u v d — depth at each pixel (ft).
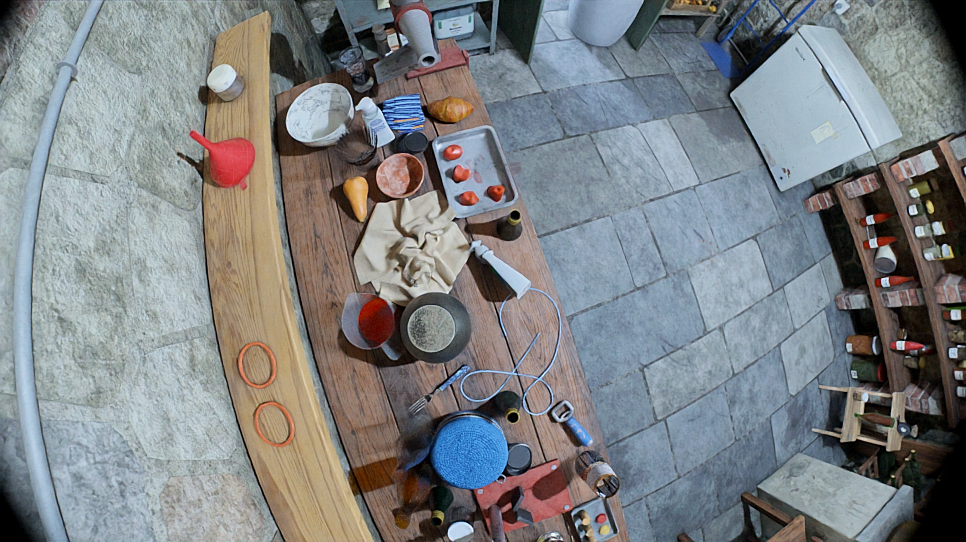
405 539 2.147
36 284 0.540
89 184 0.806
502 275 2.390
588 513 2.186
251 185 1.582
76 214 0.732
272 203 1.594
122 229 0.966
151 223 1.145
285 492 1.258
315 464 1.298
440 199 2.728
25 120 0.527
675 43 6.666
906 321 3.855
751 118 5.850
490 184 2.752
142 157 1.124
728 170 5.910
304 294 2.569
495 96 6.152
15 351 0.417
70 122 0.713
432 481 2.272
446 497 2.152
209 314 1.438
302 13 4.704
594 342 5.215
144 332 0.972
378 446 2.326
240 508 1.077
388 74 2.348
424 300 2.029
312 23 5.187
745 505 4.426
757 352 5.113
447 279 2.540
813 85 3.988
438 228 2.545
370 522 2.153
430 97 2.950
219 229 1.531
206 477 0.990
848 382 4.868
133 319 0.932
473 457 2.041
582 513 2.139
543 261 2.635
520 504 2.190
